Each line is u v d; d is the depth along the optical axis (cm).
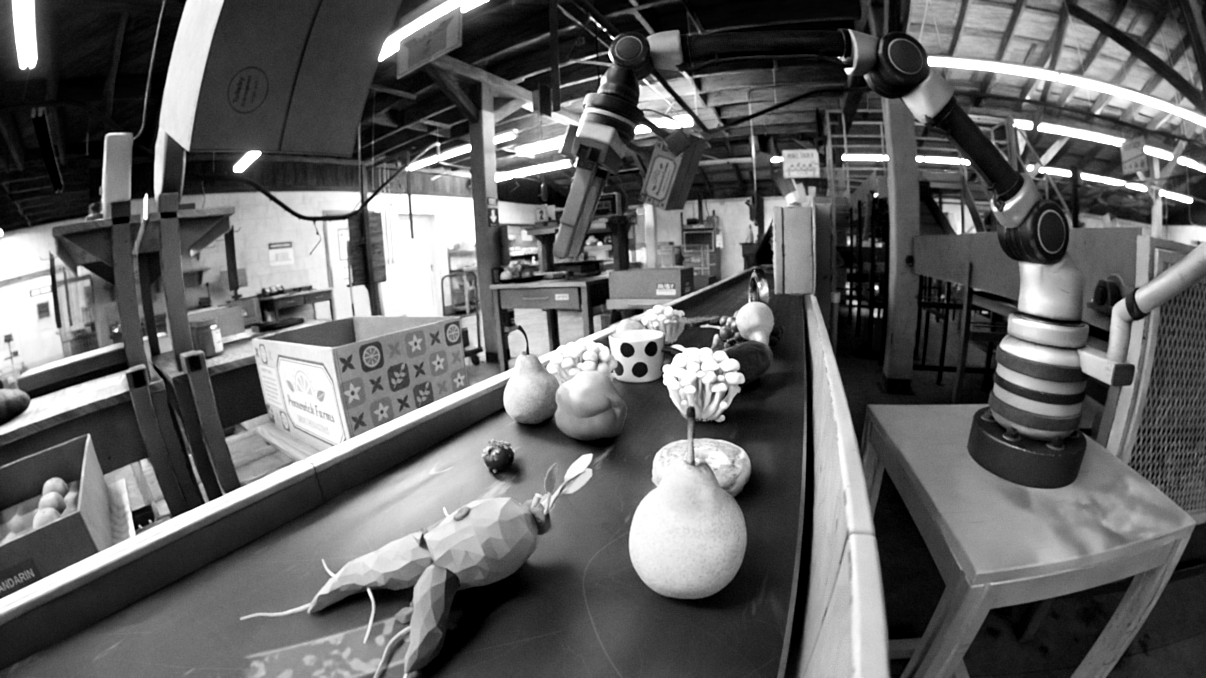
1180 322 32.9
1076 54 283.6
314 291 492.4
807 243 87.3
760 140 723.9
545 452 44.3
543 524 27.1
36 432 30.3
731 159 867.8
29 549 12.4
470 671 17.8
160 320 337.6
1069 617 59.8
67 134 168.6
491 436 48.9
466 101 346.9
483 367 399.9
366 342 60.4
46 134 102.2
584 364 55.8
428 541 22.7
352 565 22.5
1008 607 75.5
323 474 34.6
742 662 17.7
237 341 101.6
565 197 1191.0
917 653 30.5
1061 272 30.1
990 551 26.1
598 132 40.0
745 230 1076.1
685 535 21.2
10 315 258.2
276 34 40.5
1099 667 19.2
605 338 90.6
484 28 310.8
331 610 20.7
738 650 18.6
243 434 193.6
